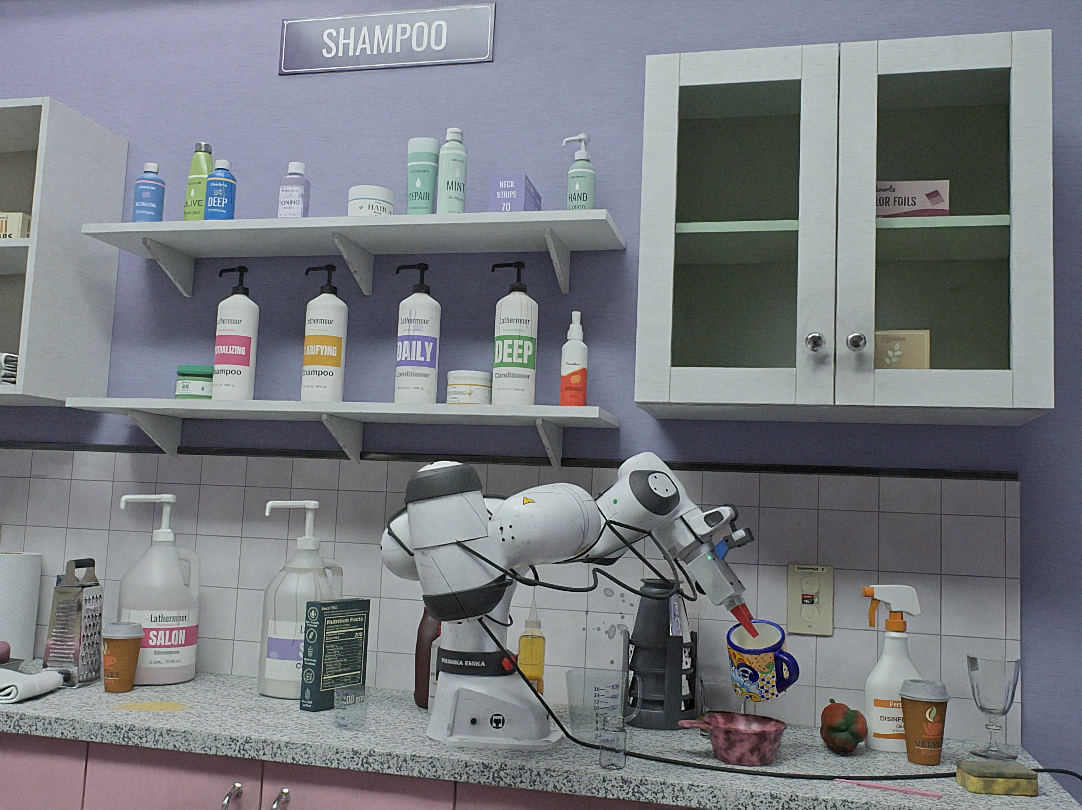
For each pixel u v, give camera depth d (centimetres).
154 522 226.6
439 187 203.6
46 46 248.4
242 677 215.9
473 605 136.5
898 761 165.0
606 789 149.1
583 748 164.5
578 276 210.8
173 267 224.3
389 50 226.1
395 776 158.8
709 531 170.0
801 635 192.1
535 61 218.1
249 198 230.8
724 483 198.4
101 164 230.6
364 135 225.7
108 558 228.3
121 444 230.6
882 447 193.2
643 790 147.9
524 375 196.4
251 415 212.6
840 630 190.6
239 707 185.1
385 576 212.6
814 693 190.4
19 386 208.7
